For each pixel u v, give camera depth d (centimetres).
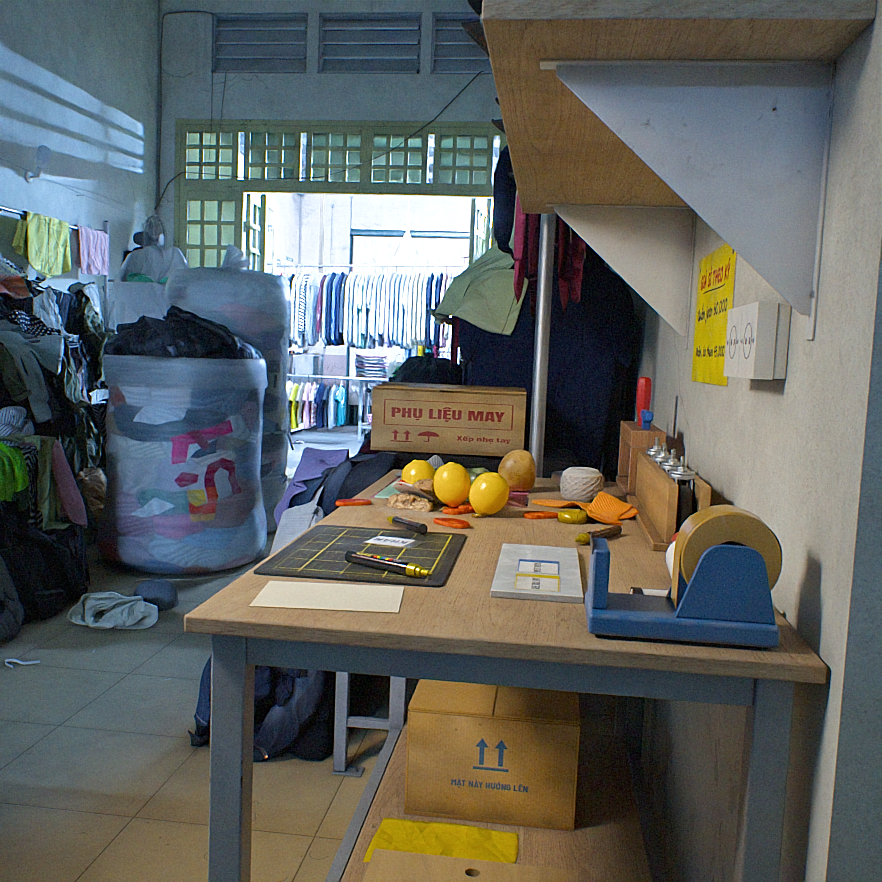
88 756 221.5
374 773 179.2
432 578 103.7
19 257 572.1
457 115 726.2
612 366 262.6
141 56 721.5
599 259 224.3
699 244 167.4
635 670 84.3
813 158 90.0
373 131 735.9
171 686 268.9
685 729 154.7
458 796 159.3
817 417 88.2
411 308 927.2
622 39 84.8
